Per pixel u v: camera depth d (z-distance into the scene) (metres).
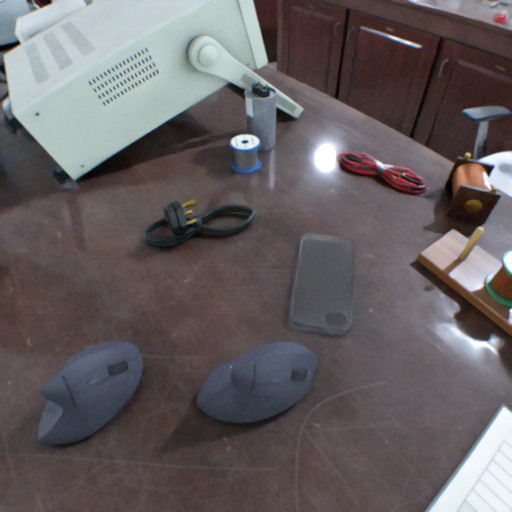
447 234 0.447
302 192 0.531
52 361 0.348
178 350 0.359
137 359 0.330
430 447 0.291
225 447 0.296
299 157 0.595
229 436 0.302
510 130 1.460
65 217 0.500
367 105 2.086
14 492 0.266
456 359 0.347
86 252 0.452
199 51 0.490
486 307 0.373
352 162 0.564
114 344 0.315
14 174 0.580
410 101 1.826
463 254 0.410
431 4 1.506
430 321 0.378
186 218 0.475
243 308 0.393
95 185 0.551
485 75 1.438
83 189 0.545
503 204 0.513
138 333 0.372
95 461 0.285
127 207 0.512
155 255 0.448
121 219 0.495
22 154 0.625
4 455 0.285
